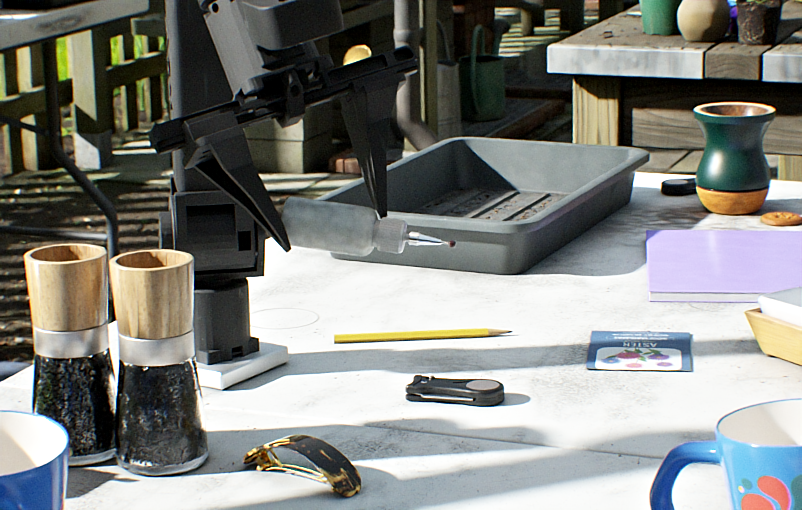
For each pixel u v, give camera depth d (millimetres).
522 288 1834
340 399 1535
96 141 6020
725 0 2867
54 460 1099
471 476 1368
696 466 1377
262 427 1476
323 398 1538
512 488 1344
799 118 2809
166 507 1324
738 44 2846
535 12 8828
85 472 1392
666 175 2292
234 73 1202
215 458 1413
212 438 1454
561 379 1571
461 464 1391
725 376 1569
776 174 5790
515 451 1414
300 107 1202
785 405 1167
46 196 5717
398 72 1236
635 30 3004
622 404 1509
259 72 1192
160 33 5921
